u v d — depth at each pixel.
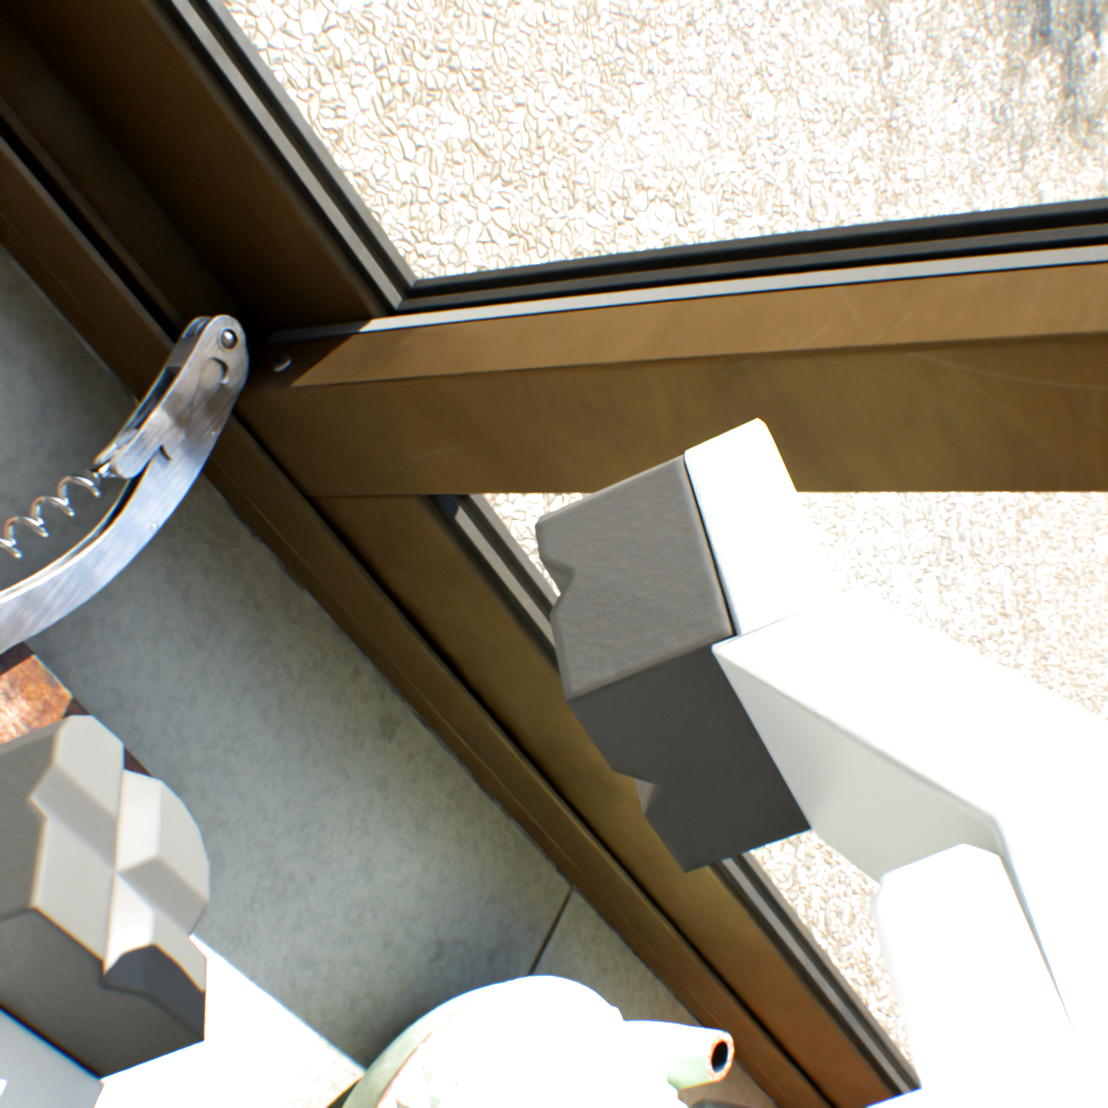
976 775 0.063
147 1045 0.095
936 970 0.058
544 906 0.615
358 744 0.534
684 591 0.079
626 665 0.078
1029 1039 0.054
